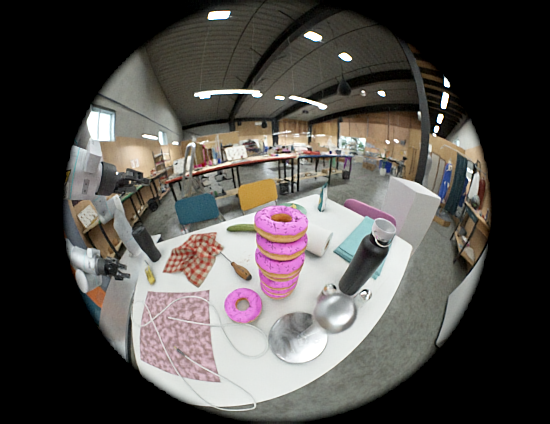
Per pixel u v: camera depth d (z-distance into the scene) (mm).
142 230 317
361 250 226
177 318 204
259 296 313
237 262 426
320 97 7357
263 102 9092
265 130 14004
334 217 653
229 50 2174
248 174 4854
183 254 431
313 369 117
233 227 569
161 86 2531
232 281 355
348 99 7650
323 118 13693
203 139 9627
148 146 2880
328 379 241
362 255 222
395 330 386
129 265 386
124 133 1251
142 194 2521
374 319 192
